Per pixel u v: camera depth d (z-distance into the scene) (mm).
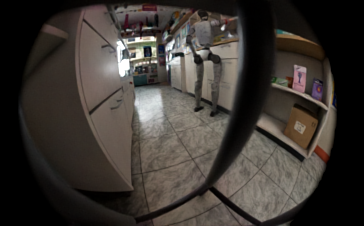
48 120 101
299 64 306
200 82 1116
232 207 145
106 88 316
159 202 319
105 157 215
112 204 255
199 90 1160
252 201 229
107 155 224
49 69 70
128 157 431
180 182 429
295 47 230
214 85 978
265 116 800
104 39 264
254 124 73
